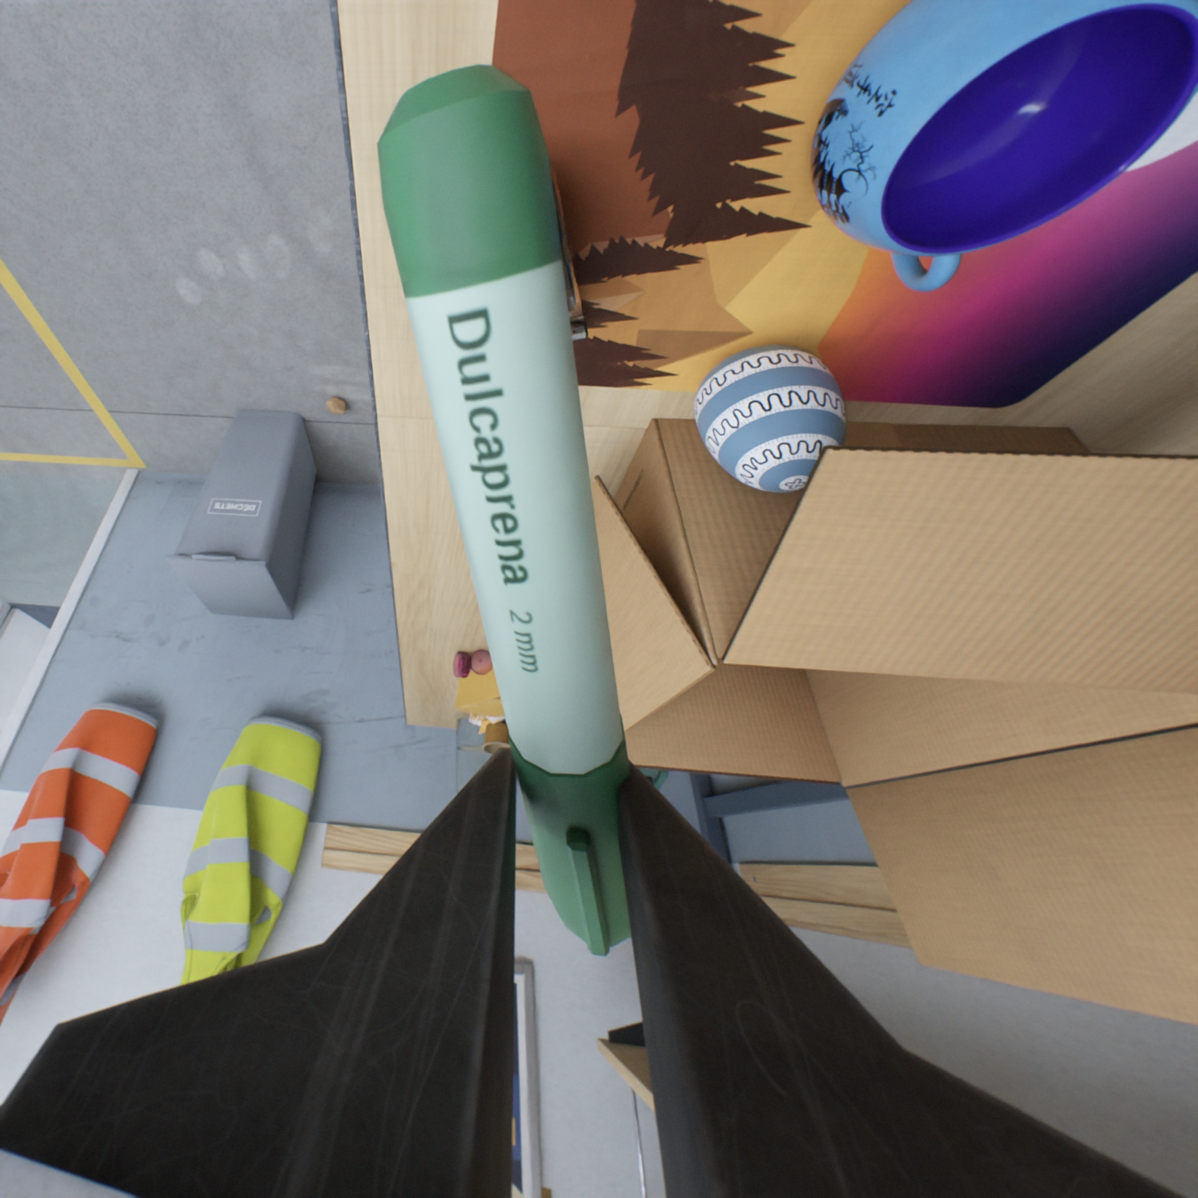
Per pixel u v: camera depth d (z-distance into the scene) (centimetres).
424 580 71.7
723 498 38.0
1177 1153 51.5
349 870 140.6
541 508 5.8
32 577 331.2
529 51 24.2
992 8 18.2
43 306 154.6
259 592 160.8
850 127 21.9
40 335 163.9
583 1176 110.7
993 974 44.9
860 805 58.4
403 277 5.6
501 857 6.5
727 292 33.2
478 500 6.1
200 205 125.6
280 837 140.2
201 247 134.5
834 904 92.9
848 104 21.9
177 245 134.7
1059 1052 61.2
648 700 40.3
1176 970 33.6
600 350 37.7
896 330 34.3
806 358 32.8
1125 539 24.1
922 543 25.4
